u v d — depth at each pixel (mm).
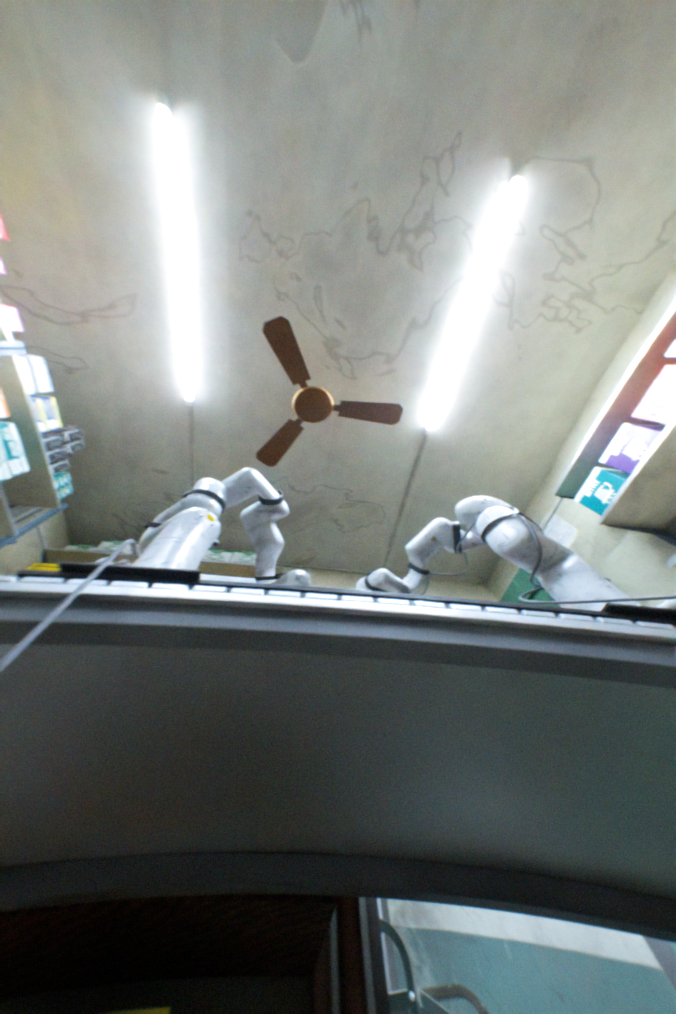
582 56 1636
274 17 1377
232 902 939
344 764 714
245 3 1565
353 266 1889
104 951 1021
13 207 1813
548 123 1701
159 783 731
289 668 578
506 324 2025
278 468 2427
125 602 497
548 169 1758
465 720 646
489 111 1678
